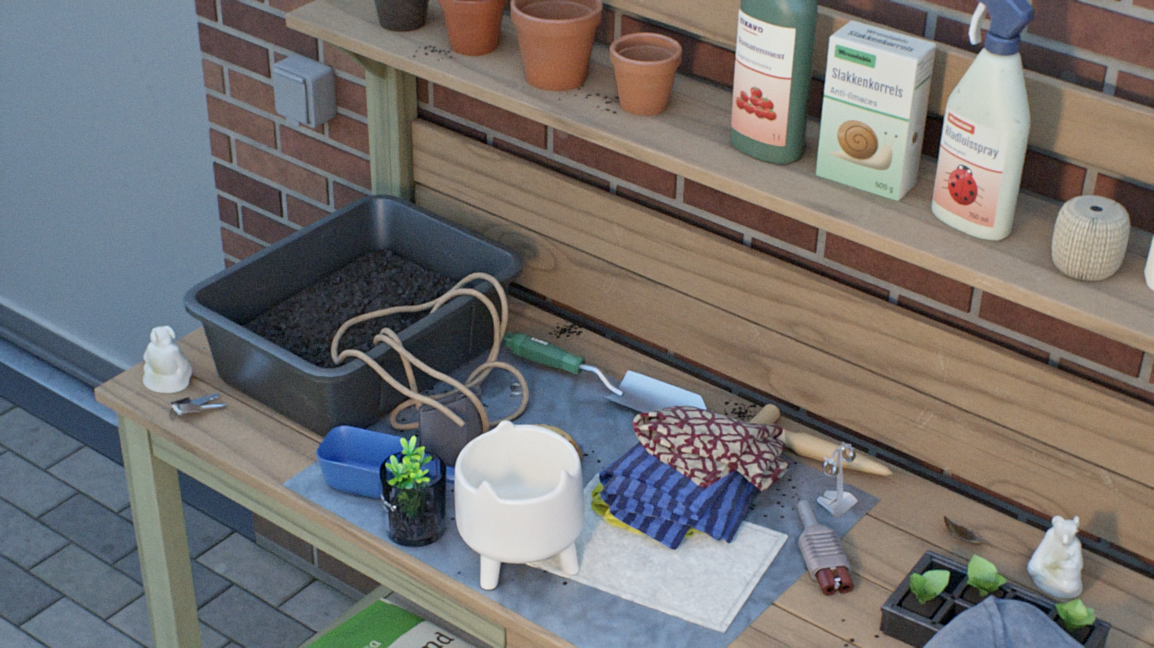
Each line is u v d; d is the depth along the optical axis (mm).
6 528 3625
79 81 3514
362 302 2546
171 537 2632
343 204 2955
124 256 3700
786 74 2110
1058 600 2187
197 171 3412
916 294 2332
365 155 2872
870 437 2484
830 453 2365
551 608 2160
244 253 3185
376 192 2787
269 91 2941
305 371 2317
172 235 3560
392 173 2744
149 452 2528
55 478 3758
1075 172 2106
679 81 2354
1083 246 1954
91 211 3699
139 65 3371
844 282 2391
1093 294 1961
